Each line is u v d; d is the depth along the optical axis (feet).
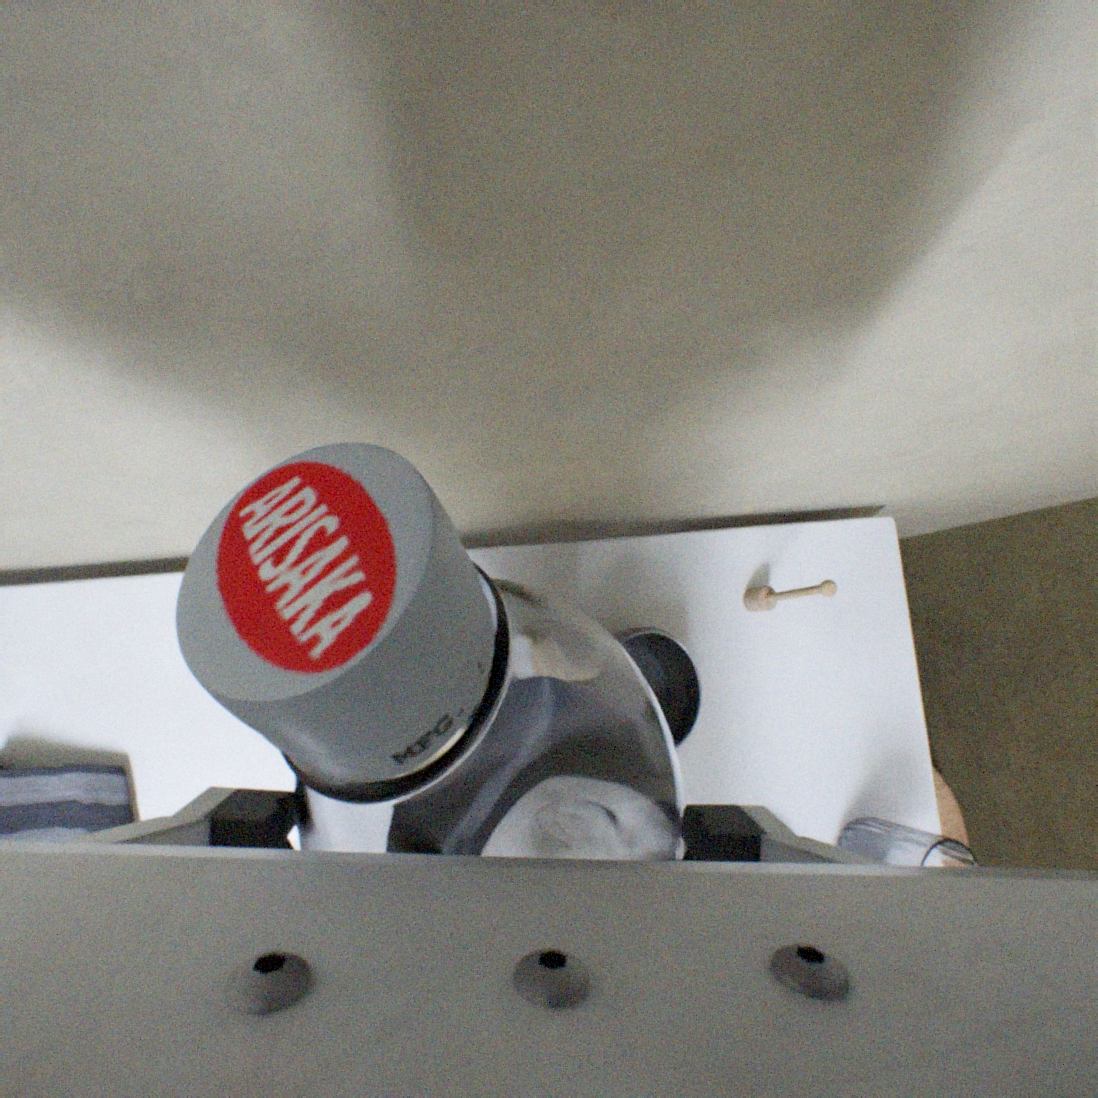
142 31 0.311
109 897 0.197
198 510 1.221
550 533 2.030
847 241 0.572
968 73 0.399
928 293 0.692
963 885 0.235
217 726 1.582
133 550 1.506
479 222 0.487
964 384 1.024
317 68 0.342
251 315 0.574
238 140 0.382
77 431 0.779
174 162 0.392
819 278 0.633
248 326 0.592
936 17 0.357
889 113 0.424
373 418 0.864
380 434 0.930
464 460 1.114
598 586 1.908
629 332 0.703
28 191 0.401
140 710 1.539
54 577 1.723
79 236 0.446
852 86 0.398
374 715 0.234
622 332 0.701
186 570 0.256
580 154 0.429
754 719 2.001
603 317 0.662
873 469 1.632
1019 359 0.937
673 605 1.969
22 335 0.558
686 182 0.469
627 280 0.595
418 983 0.167
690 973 0.177
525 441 1.049
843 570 2.163
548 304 0.622
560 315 0.647
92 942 0.176
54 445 0.813
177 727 1.557
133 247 0.464
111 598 1.550
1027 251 0.627
